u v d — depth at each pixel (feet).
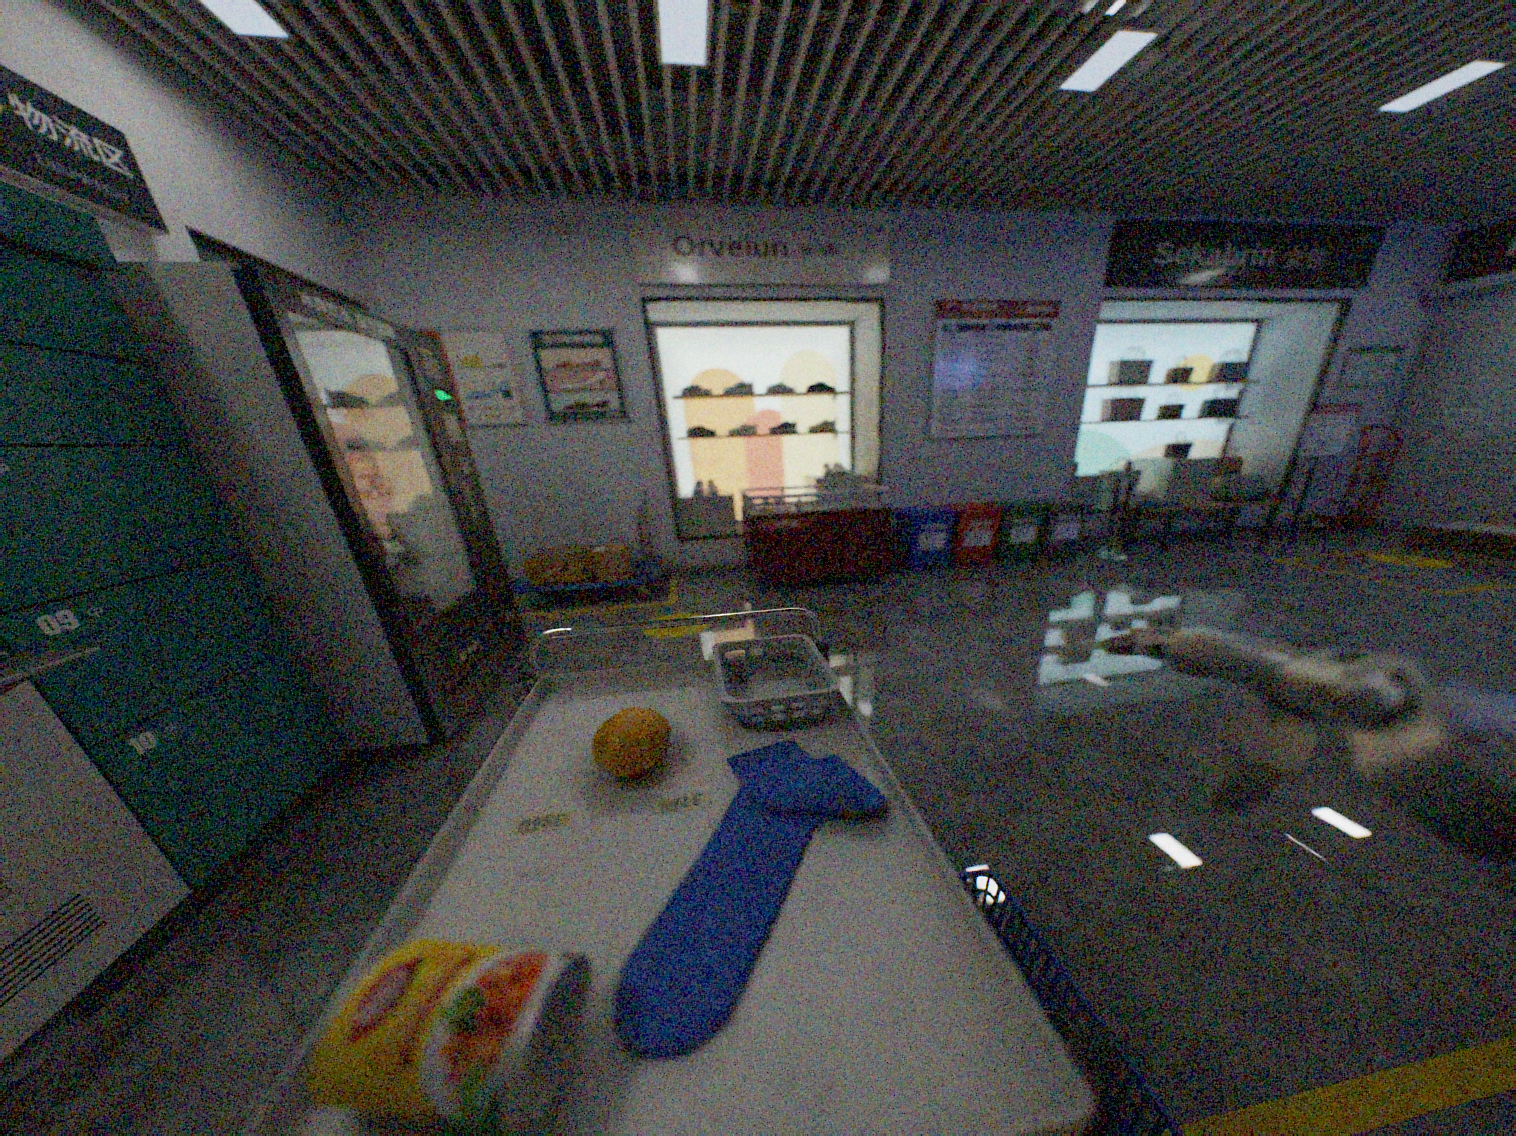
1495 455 12.224
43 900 2.759
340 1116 0.819
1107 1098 2.400
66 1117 2.506
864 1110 0.800
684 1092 0.832
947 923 1.102
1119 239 11.069
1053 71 8.919
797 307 11.434
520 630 7.979
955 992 0.965
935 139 8.048
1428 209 11.405
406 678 5.115
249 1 5.064
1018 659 7.143
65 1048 2.806
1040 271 11.178
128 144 5.149
